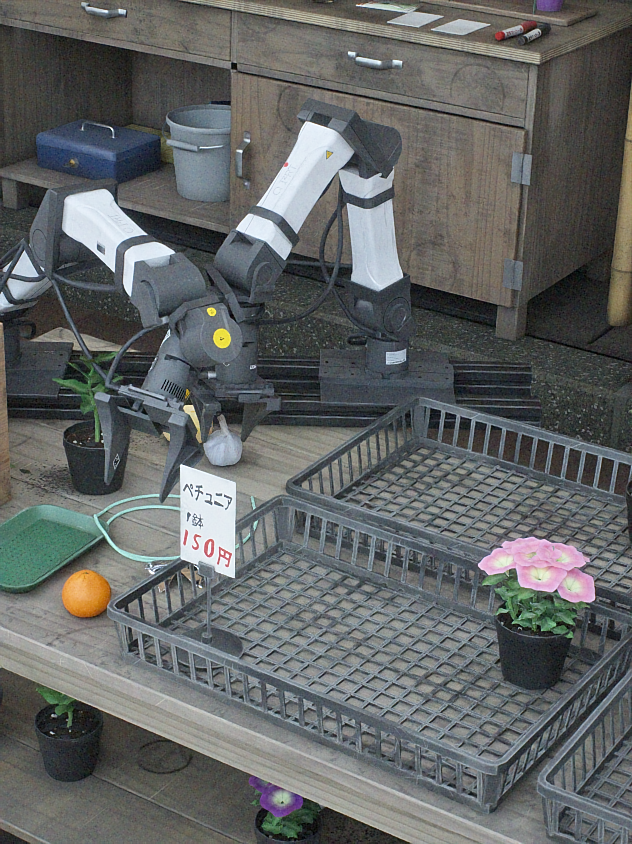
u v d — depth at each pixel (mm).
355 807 1936
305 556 2279
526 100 3657
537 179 3755
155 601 2094
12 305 2544
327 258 4052
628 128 3806
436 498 2426
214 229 4227
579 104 3837
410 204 3878
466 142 3748
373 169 2454
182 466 1989
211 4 3965
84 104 4772
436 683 2020
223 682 2017
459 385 2737
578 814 1742
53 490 2423
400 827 1910
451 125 3754
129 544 2295
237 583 2208
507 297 3824
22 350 2731
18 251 2418
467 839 1862
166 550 2284
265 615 2142
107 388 2201
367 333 2637
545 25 3701
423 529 2208
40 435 2573
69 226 2316
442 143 3781
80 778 2449
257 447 2560
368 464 2477
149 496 2410
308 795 1970
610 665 1964
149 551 2281
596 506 2417
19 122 4573
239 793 2435
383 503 2409
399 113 3814
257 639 2093
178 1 4052
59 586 2195
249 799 2424
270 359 2745
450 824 1817
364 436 2454
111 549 2282
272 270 2381
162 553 2277
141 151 4503
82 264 2391
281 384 2736
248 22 3966
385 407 2614
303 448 2560
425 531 2205
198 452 2192
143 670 2034
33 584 2163
